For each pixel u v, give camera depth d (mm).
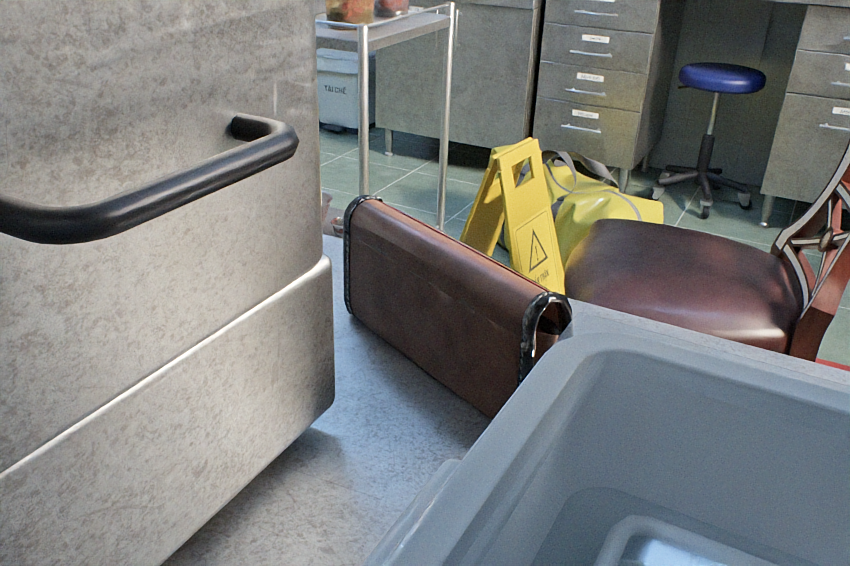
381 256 520
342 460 436
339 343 546
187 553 373
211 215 318
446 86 2245
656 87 3244
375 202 539
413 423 468
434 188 3371
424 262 482
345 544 381
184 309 317
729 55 3374
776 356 549
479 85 3315
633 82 3053
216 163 264
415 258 488
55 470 277
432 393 496
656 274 1484
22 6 224
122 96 263
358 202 540
